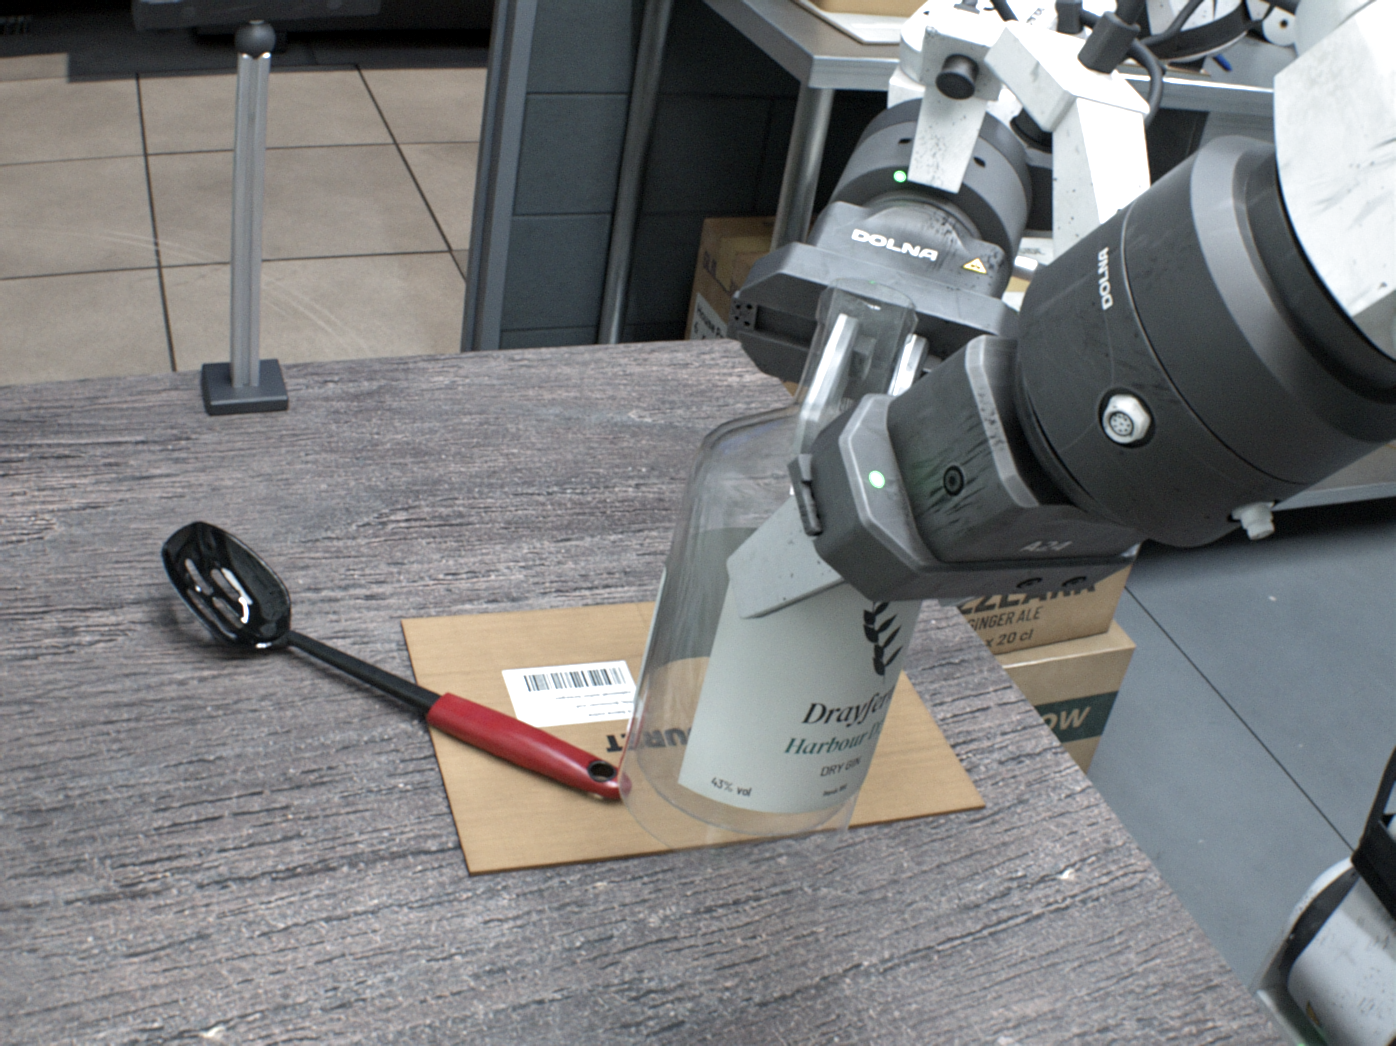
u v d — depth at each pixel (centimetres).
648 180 245.5
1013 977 79.4
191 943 72.1
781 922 80.5
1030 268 71.7
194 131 355.0
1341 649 249.9
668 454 116.9
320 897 76.4
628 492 111.8
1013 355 43.1
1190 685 235.4
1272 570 267.0
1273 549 273.0
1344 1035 99.4
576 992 74.4
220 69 393.2
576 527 107.2
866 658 53.1
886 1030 75.3
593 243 248.1
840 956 79.1
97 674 86.7
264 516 102.3
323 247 312.3
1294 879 201.8
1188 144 206.4
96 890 73.5
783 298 64.6
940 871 85.3
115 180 326.4
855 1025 75.3
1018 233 70.3
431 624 95.5
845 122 252.7
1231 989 80.4
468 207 338.6
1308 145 34.5
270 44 99.5
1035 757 94.7
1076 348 38.9
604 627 98.1
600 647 96.4
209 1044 67.3
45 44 396.6
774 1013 75.2
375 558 100.6
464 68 416.0
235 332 110.4
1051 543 45.0
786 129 249.4
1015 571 45.9
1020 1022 76.8
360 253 312.4
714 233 223.5
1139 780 215.0
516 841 81.7
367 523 103.7
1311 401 35.3
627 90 235.2
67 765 80.2
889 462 44.5
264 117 102.3
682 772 55.0
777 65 242.3
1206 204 36.1
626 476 113.5
